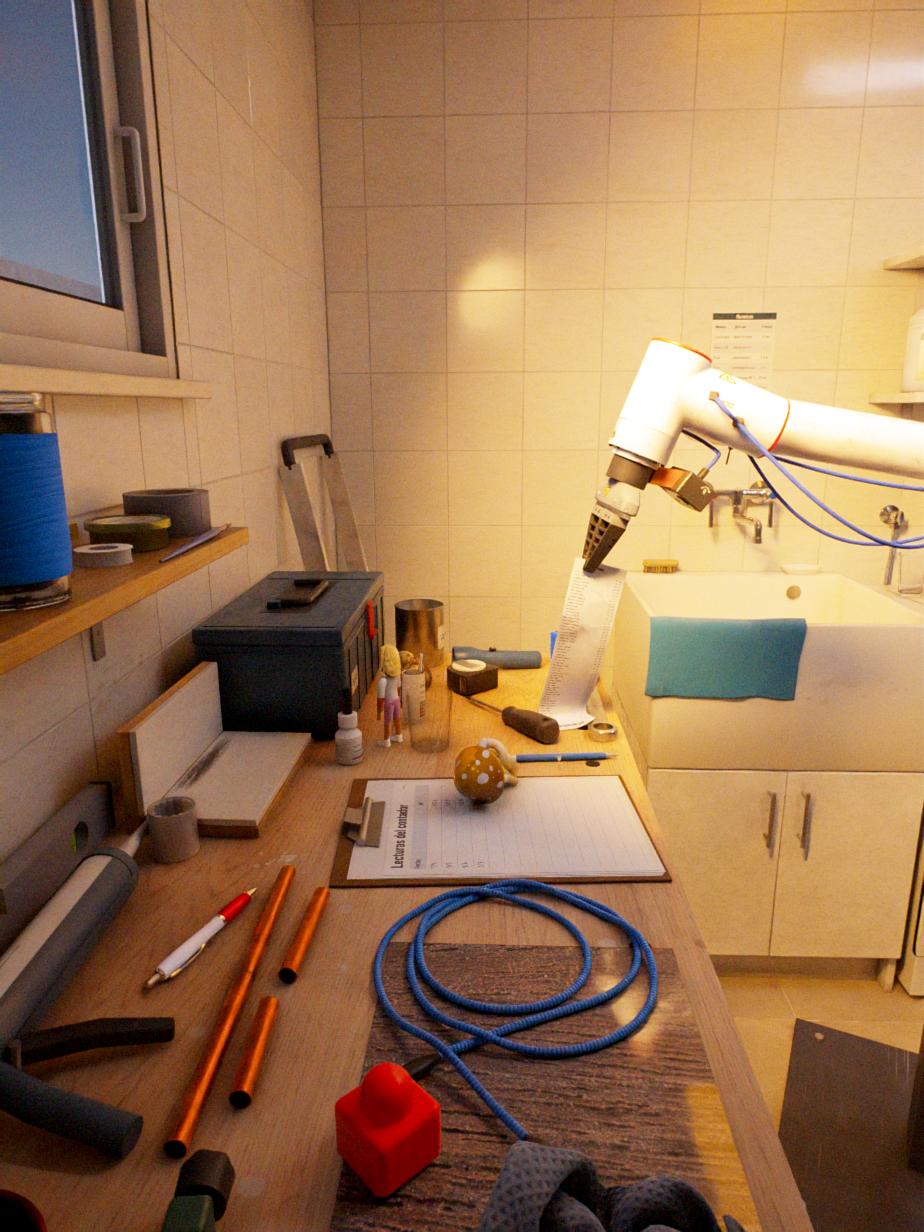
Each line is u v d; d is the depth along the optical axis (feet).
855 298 6.744
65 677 2.802
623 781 3.177
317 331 6.635
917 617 5.732
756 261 6.710
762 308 6.799
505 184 6.655
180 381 3.499
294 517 5.549
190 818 2.653
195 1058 1.844
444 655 4.846
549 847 2.696
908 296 6.722
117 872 2.333
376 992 2.051
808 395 6.949
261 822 2.820
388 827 2.833
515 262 6.797
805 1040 5.692
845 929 6.020
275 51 5.359
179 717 3.087
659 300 6.818
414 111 6.554
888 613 6.154
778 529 7.238
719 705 5.639
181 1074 1.800
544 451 7.165
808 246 6.664
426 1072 1.777
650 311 6.842
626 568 7.386
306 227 6.235
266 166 5.161
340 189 6.721
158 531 2.779
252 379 4.901
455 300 6.892
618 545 7.338
